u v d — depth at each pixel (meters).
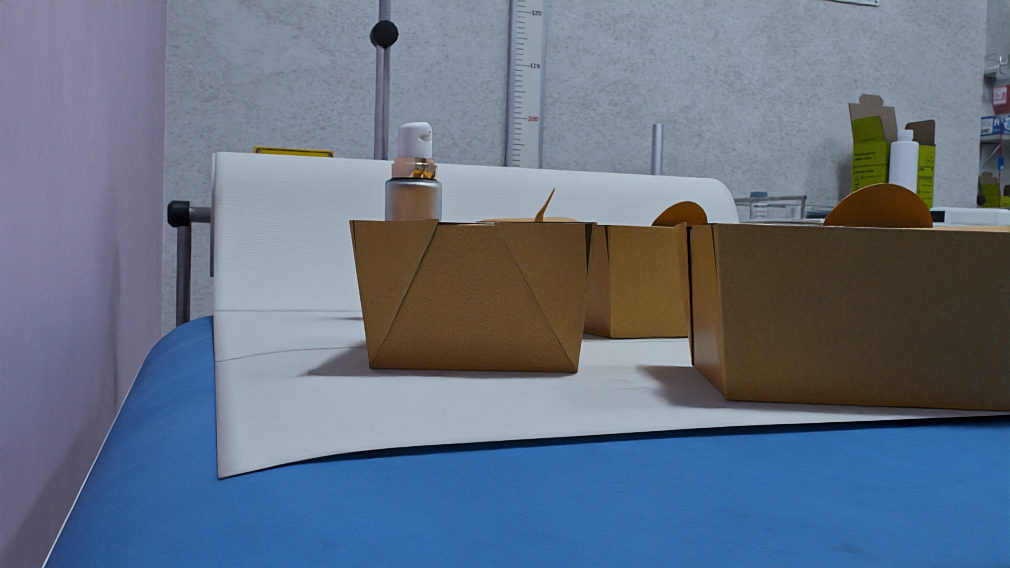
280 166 0.815
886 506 0.222
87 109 0.627
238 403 0.349
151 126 1.286
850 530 0.203
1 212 0.375
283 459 0.260
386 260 0.396
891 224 0.354
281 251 0.763
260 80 1.654
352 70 1.701
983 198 3.749
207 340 0.565
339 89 1.696
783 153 1.983
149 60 1.221
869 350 0.336
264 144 1.662
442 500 0.223
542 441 0.285
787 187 1.991
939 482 0.246
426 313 0.402
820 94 2.003
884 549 0.191
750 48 1.945
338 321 0.613
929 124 1.871
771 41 1.959
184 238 0.822
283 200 0.794
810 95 1.995
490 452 0.271
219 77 1.632
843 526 0.206
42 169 0.465
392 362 0.407
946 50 2.096
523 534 0.199
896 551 0.190
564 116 1.830
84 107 0.613
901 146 1.772
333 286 0.745
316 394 0.350
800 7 1.976
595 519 0.209
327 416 0.310
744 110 1.949
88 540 0.248
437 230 0.395
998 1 4.109
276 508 0.221
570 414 0.314
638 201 0.903
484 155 1.785
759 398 0.342
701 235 0.351
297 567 0.182
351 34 1.697
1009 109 3.790
